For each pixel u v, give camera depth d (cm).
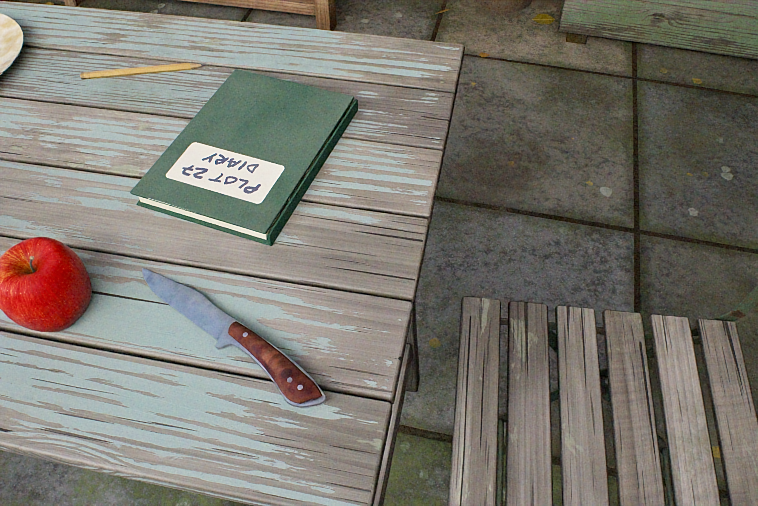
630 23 197.0
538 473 75.8
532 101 189.3
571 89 192.7
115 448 52.0
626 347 86.1
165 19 89.6
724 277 150.3
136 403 54.4
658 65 200.2
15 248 56.0
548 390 82.5
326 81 80.8
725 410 80.4
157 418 53.6
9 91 80.3
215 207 65.4
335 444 52.2
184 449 52.0
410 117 76.5
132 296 61.1
